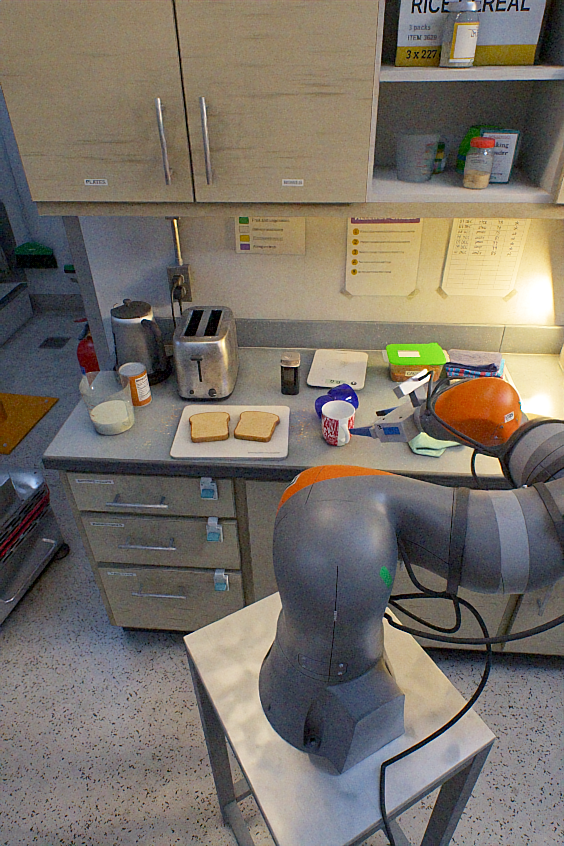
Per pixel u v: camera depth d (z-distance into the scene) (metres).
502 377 1.612
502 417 0.976
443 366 1.757
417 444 1.401
